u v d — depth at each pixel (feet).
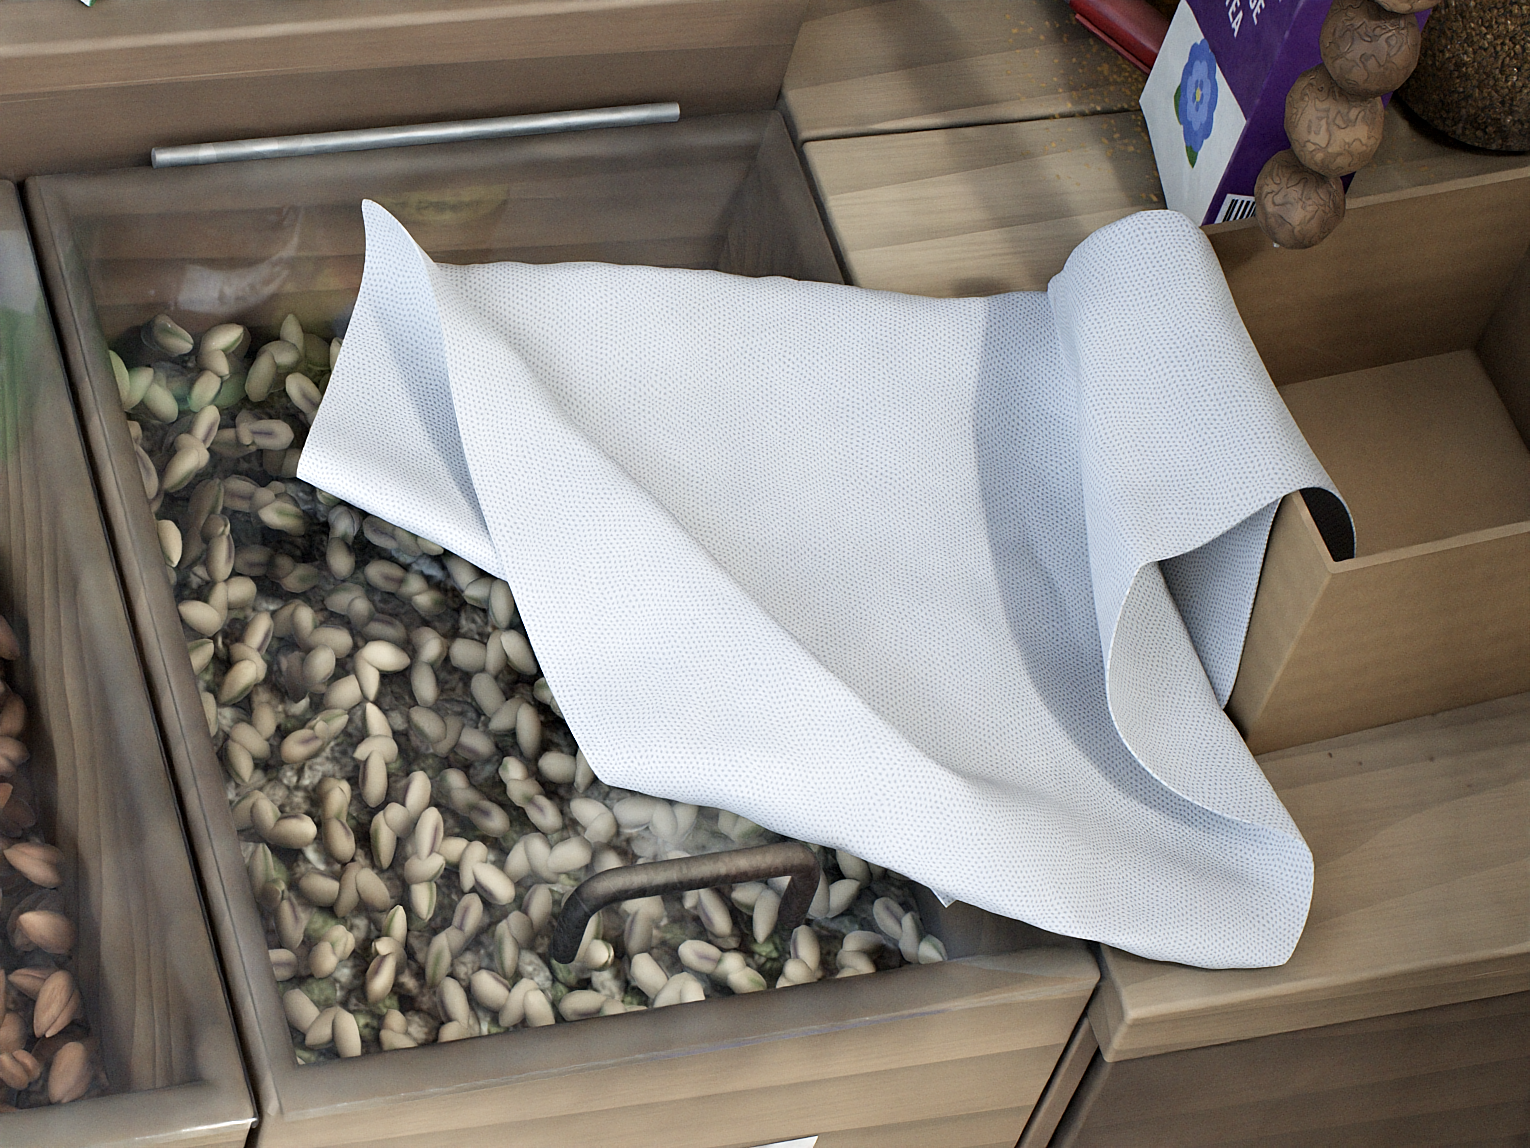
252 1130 4.352
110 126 4.872
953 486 4.864
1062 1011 4.622
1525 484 5.059
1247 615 4.703
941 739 4.661
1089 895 4.562
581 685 4.592
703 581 4.615
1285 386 5.062
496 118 5.019
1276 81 4.917
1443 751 4.843
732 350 4.874
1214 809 4.645
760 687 4.551
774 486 4.803
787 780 4.501
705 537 4.746
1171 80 5.179
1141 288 4.743
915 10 5.286
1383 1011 4.727
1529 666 4.872
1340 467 5.013
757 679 4.555
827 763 4.504
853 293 4.947
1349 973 4.654
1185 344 4.696
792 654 4.560
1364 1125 5.003
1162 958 4.583
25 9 4.778
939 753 4.650
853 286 4.959
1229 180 5.026
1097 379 4.716
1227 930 4.600
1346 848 4.742
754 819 4.527
